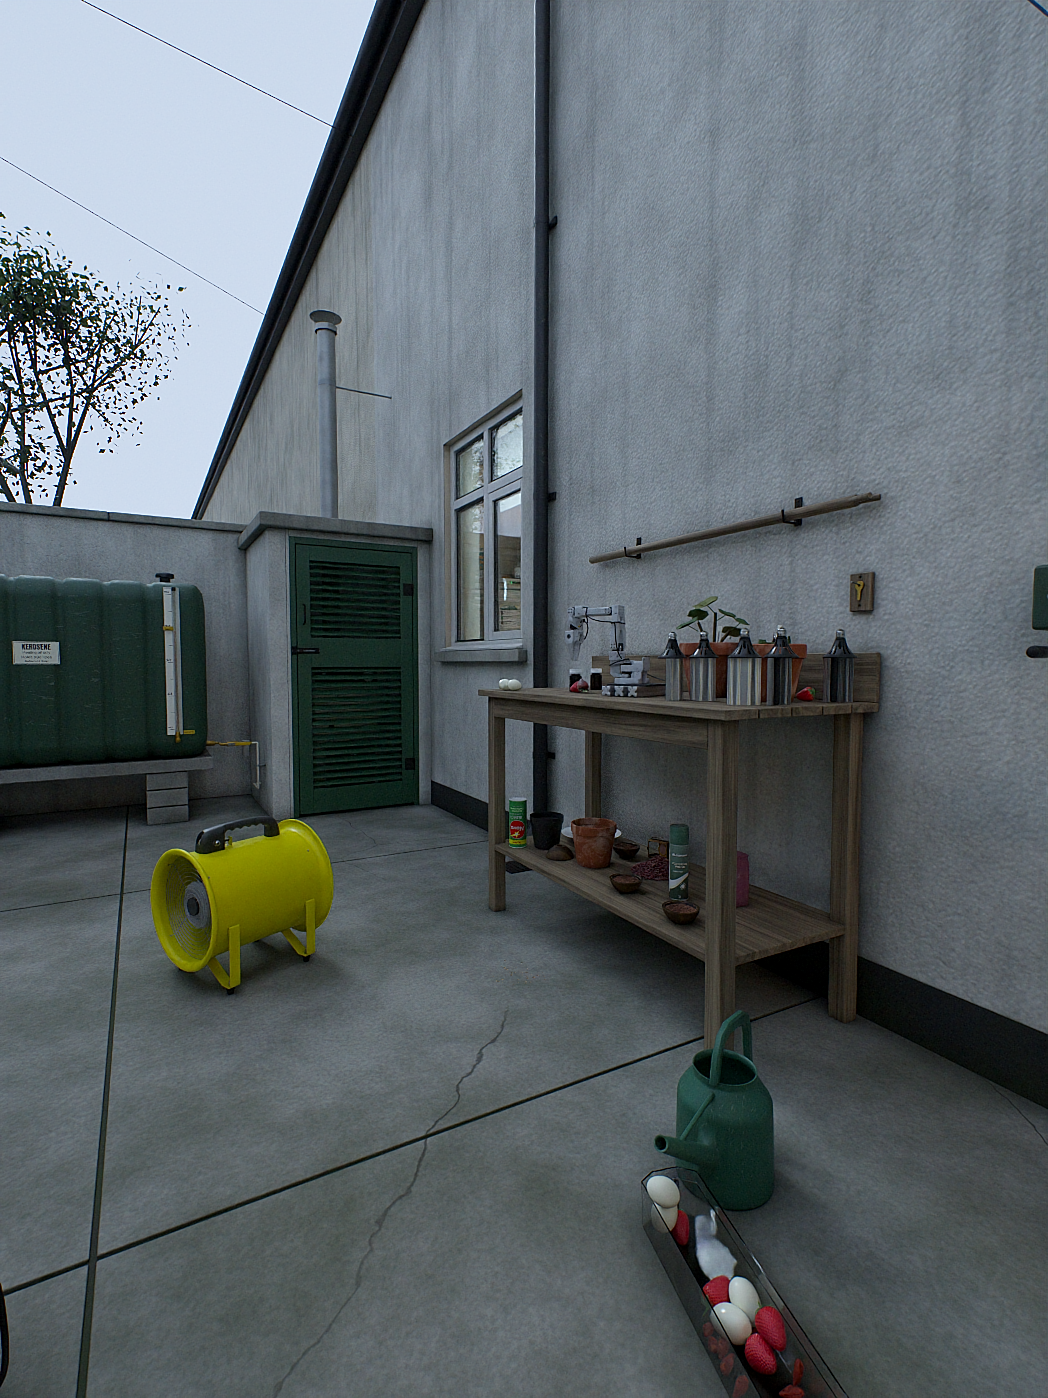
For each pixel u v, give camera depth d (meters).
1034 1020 1.499
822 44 1.891
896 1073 1.600
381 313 5.196
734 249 2.172
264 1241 1.141
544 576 3.133
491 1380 0.925
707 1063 1.351
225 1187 1.257
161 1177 1.282
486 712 3.809
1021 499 1.492
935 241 1.638
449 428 4.148
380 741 4.402
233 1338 0.983
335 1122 1.427
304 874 2.153
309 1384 0.921
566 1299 1.038
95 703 3.795
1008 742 1.525
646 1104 1.483
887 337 1.743
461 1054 1.668
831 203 1.874
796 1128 1.411
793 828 2.029
